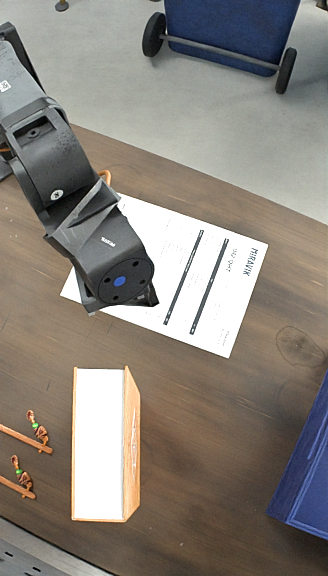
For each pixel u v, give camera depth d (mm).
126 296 503
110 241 470
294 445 840
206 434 846
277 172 2014
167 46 2211
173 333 896
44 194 447
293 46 2224
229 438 844
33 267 931
